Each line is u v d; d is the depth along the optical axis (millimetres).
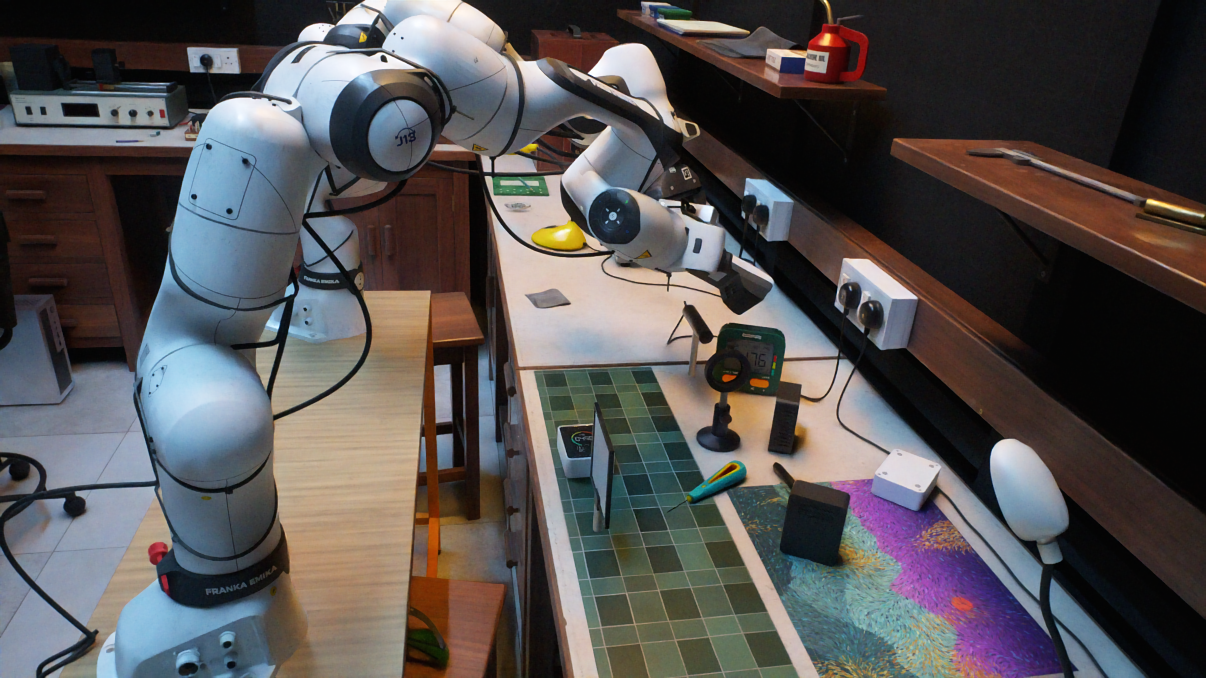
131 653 892
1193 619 894
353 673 963
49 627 1995
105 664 943
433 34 841
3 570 2156
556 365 1529
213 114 757
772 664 919
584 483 1202
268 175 762
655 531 1114
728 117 2369
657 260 1131
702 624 966
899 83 1474
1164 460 877
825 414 1425
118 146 2745
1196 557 809
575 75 971
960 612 1010
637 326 1703
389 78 769
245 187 756
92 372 3093
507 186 2554
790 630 968
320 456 1348
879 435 1373
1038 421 1022
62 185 2790
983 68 1243
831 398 1477
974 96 1266
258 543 901
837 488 1229
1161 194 881
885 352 1497
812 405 1450
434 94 820
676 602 996
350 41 1325
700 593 1012
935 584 1053
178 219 776
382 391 1546
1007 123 1193
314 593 1074
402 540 1176
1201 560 804
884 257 1414
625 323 1713
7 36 3090
